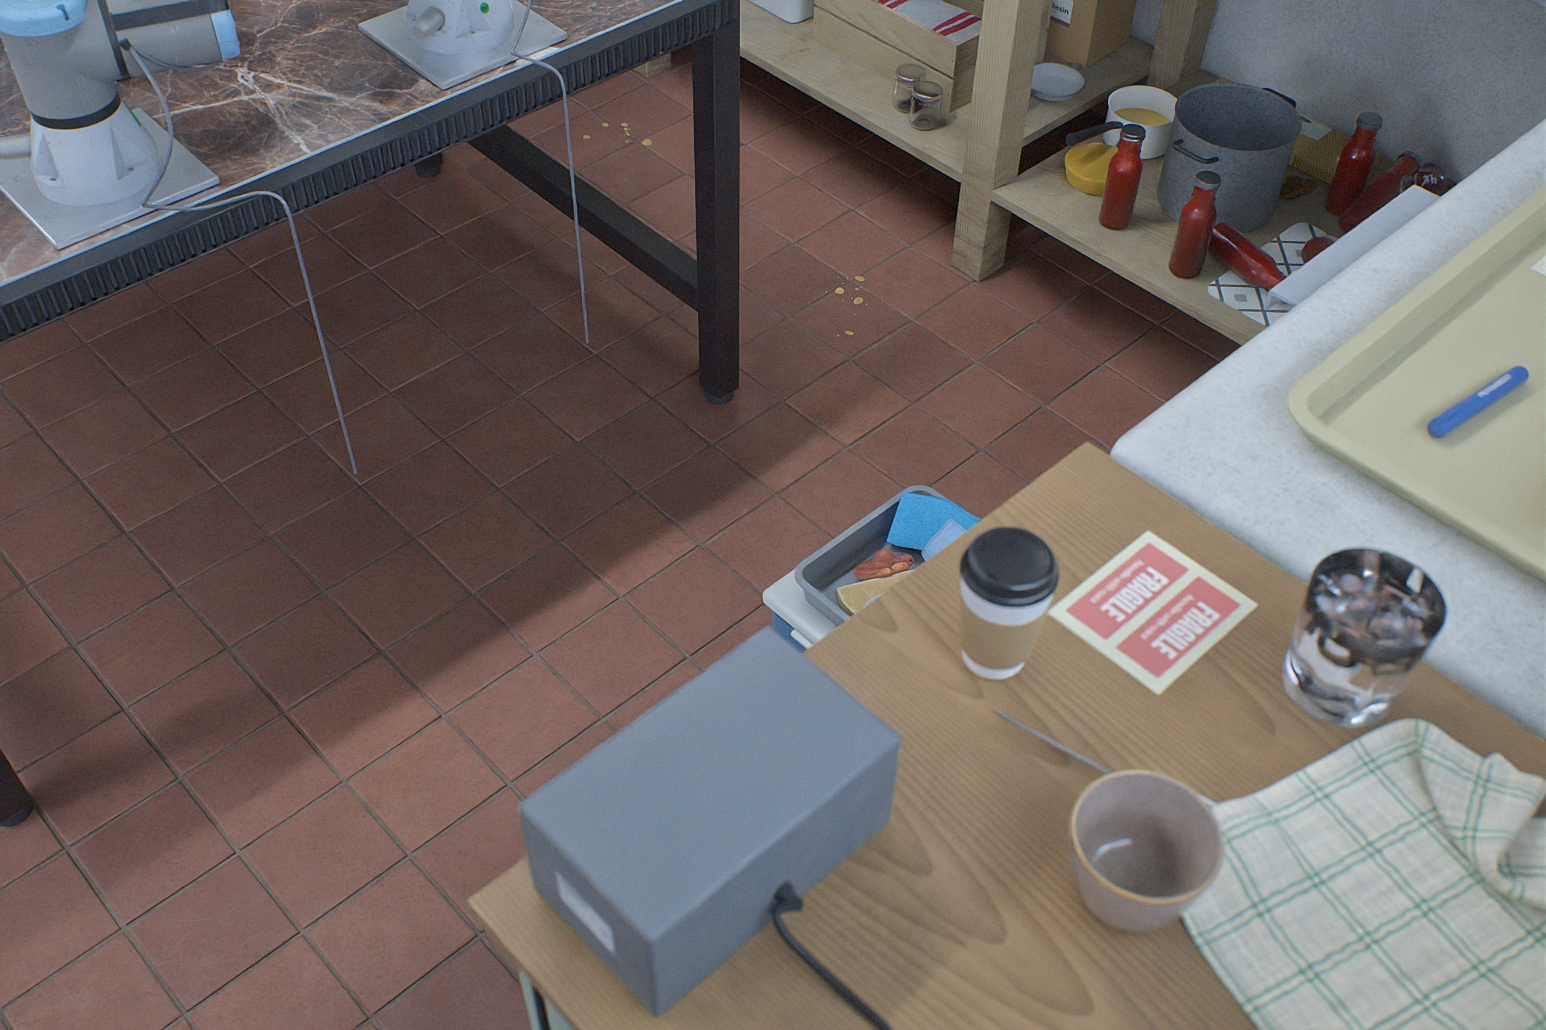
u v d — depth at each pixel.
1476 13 2.506
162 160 1.674
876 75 2.901
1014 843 0.979
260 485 2.407
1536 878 0.958
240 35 1.877
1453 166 2.669
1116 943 0.932
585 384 2.584
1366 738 1.030
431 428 2.508
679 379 2.598
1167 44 2.885
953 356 2.652
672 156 3.056
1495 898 0.956
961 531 1.836
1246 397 1.319
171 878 1.930
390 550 2.319
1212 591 1.126
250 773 2.040
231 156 1.698
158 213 1.623
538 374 2.599
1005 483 2.440
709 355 2.482
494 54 1.839
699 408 2.548
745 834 0.871
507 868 1.949
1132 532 1.169
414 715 2.109
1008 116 2.555
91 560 2.293
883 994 0.907
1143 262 2.516
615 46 1.887
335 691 2.135
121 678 2.144
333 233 2.861
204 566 2.289
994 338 2.686
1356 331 1.383
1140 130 2.459
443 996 1.829
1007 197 2.635
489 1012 1.816
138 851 1.956
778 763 0.905
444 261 2.809
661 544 2.337
